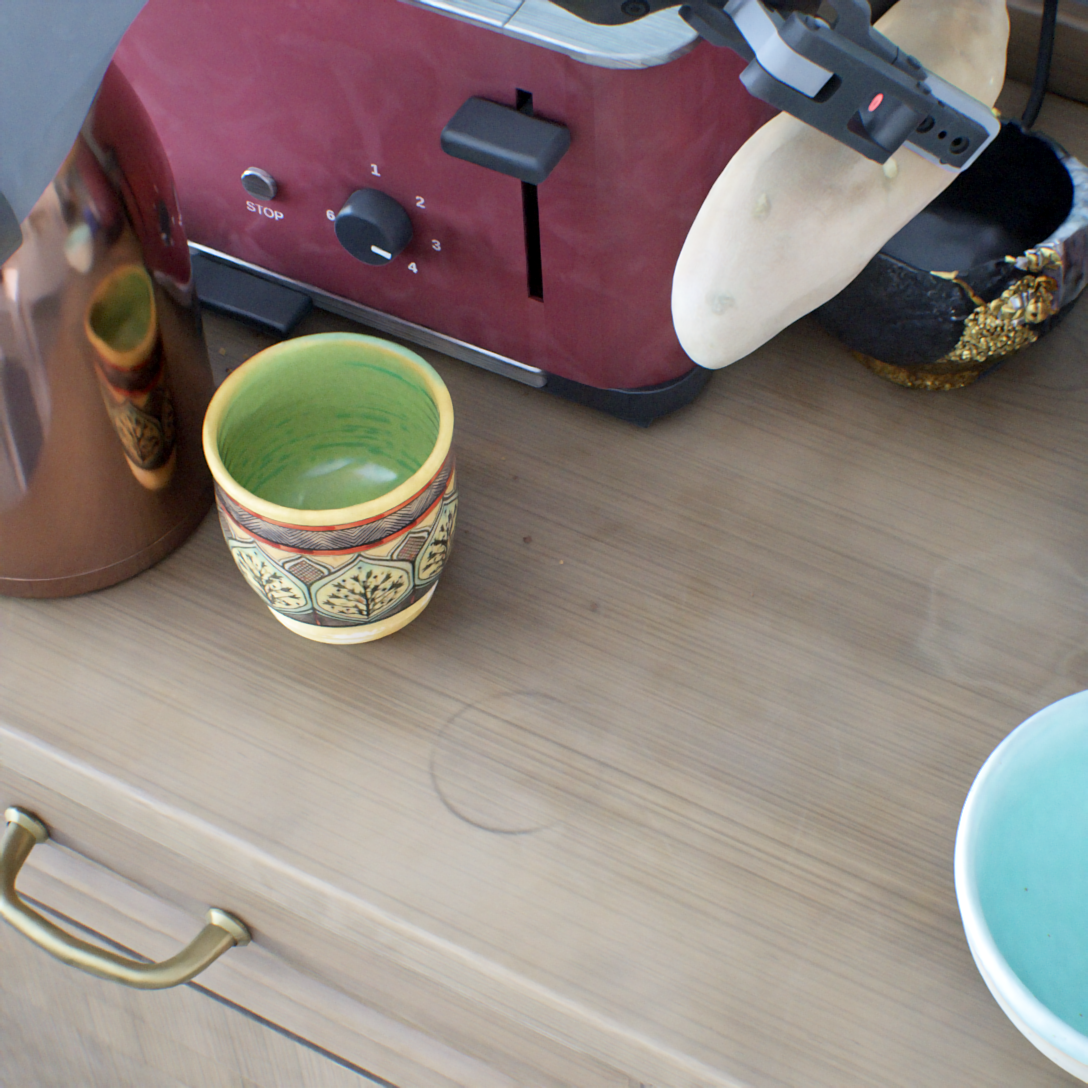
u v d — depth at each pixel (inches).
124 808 38.75
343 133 40.21
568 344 41.18
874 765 38.16
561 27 36.78
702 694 39.07
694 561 40.63
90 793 39.01
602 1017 35.81
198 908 42.22
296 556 37.77
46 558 39.84
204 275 43.95
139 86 41.83
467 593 40.43
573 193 38.64
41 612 40.54
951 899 36.70
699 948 36.40
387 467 40.72
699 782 38.11
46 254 35.74
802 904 36.76
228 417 38.80
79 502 39.08
